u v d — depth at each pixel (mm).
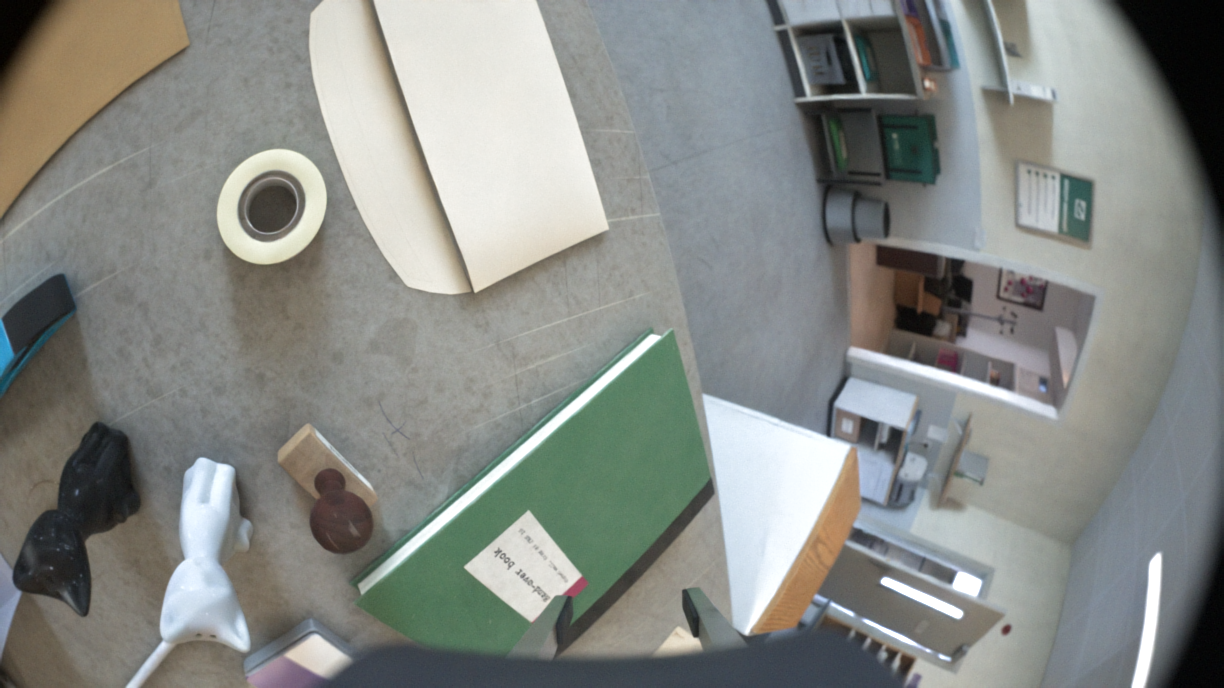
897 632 2218
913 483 2797
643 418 326
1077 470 1559
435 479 254
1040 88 715
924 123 1400
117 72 59
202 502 131
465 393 253
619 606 436
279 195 154
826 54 1703
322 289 183
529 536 283
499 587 278
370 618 243
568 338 292
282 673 185
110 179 85
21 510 61
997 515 2447
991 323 4114
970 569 2290
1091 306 1169
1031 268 1487
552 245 258
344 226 181
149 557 134
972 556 2347
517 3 183
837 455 1073
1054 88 632
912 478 2817
